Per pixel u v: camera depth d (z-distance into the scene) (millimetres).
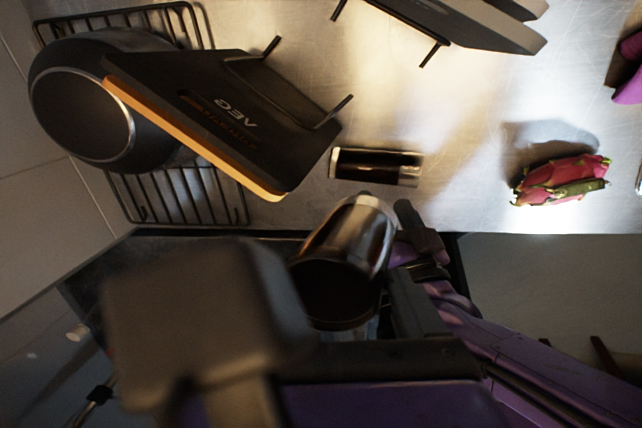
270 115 402
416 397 103
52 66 451
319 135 455
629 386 261
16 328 734
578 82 460
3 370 710
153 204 737
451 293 398
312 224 680
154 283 51
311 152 400
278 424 57
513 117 500
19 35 562
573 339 1787
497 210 585
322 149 427
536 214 525
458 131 526
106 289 52
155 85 295
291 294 63
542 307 1714
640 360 1773
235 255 51
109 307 51
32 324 765
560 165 472
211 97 343
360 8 464
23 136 567
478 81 483
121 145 490
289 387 110
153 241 800
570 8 419
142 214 760
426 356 120
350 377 113
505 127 509
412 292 177
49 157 607
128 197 740
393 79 504
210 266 51
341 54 500
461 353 121
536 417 274
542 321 1763
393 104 524
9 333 721
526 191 500
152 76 302
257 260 54
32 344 764
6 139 543
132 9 504
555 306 1694
